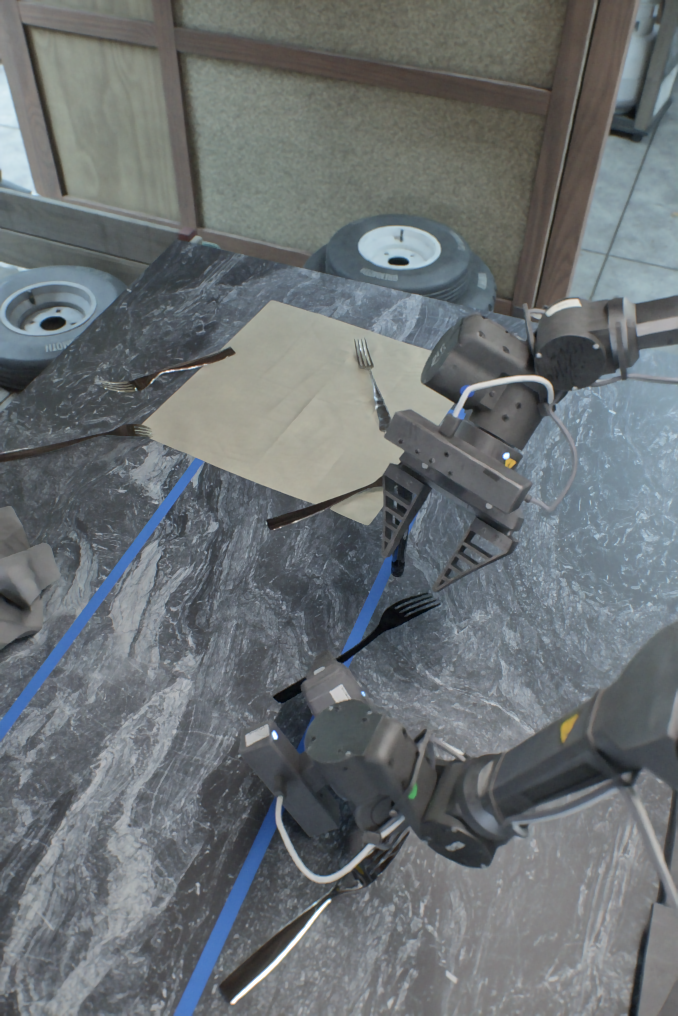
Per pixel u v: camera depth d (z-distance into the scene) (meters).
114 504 1.076
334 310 1.362
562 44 2.188
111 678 0.908
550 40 2.210
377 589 0.991
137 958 0.726
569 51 2.193
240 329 1.326
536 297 2.778
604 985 0.716
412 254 2.469
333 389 1.230
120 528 1.050
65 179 3.135
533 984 0.716
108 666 0.918
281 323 1.336
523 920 0.750
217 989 0.711
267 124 2.676
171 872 0.774
